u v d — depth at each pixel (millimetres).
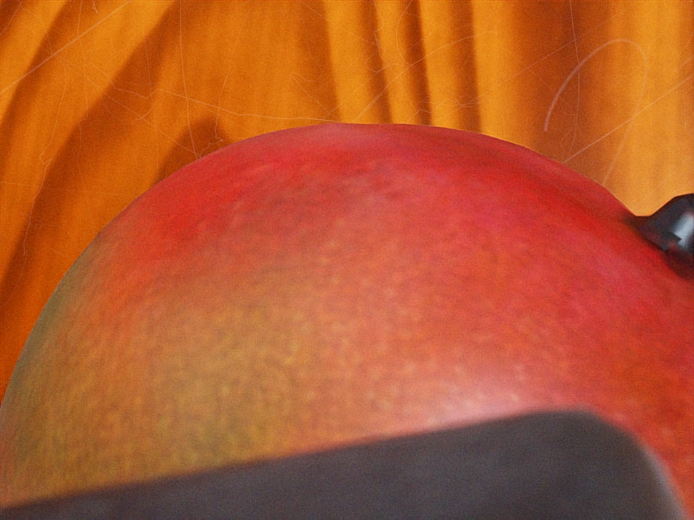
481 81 291
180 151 294
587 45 290
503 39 293
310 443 109
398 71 294
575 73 288
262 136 144
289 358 112
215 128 295
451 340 111
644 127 283
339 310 114
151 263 128
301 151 133
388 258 117
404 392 109
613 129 283
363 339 112
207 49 301
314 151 132
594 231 125
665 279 127
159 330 120
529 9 295
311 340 113
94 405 121
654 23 290
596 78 288
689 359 116
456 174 125
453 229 119
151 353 119
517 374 110
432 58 294
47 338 135
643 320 118
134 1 307
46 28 308
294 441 109
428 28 296
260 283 118
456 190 123
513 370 110
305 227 121
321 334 113
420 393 109
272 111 294
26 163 298
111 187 293
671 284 127
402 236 118
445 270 116
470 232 119
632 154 281
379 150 130
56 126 300
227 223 126
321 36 299
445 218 120
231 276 120
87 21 307
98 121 299
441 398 109
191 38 303
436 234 118
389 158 128
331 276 117
